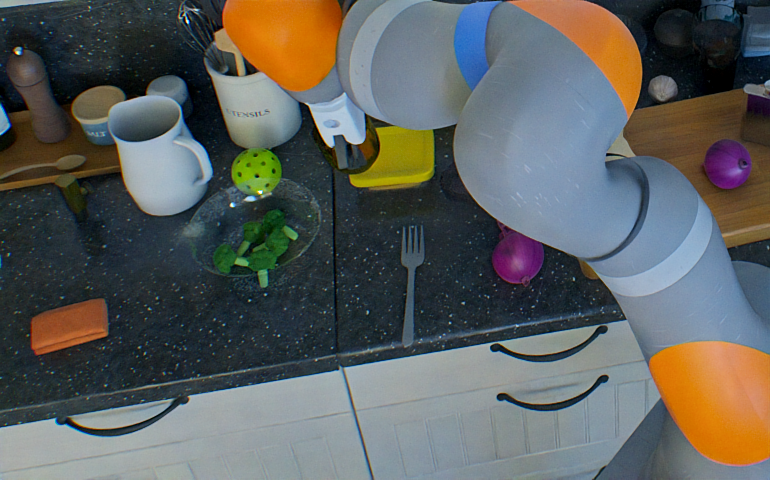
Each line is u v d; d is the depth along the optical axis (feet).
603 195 3.808
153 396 5.494
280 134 6.515
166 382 5.461
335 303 5.824
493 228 6.168
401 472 6.458
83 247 6.013
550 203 3.673
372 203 6.271
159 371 5.502
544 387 6.234
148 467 5.943
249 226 5.952
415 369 5.897
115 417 5.636
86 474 5.871
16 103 6.690
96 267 5.924
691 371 4.204
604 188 3.815
